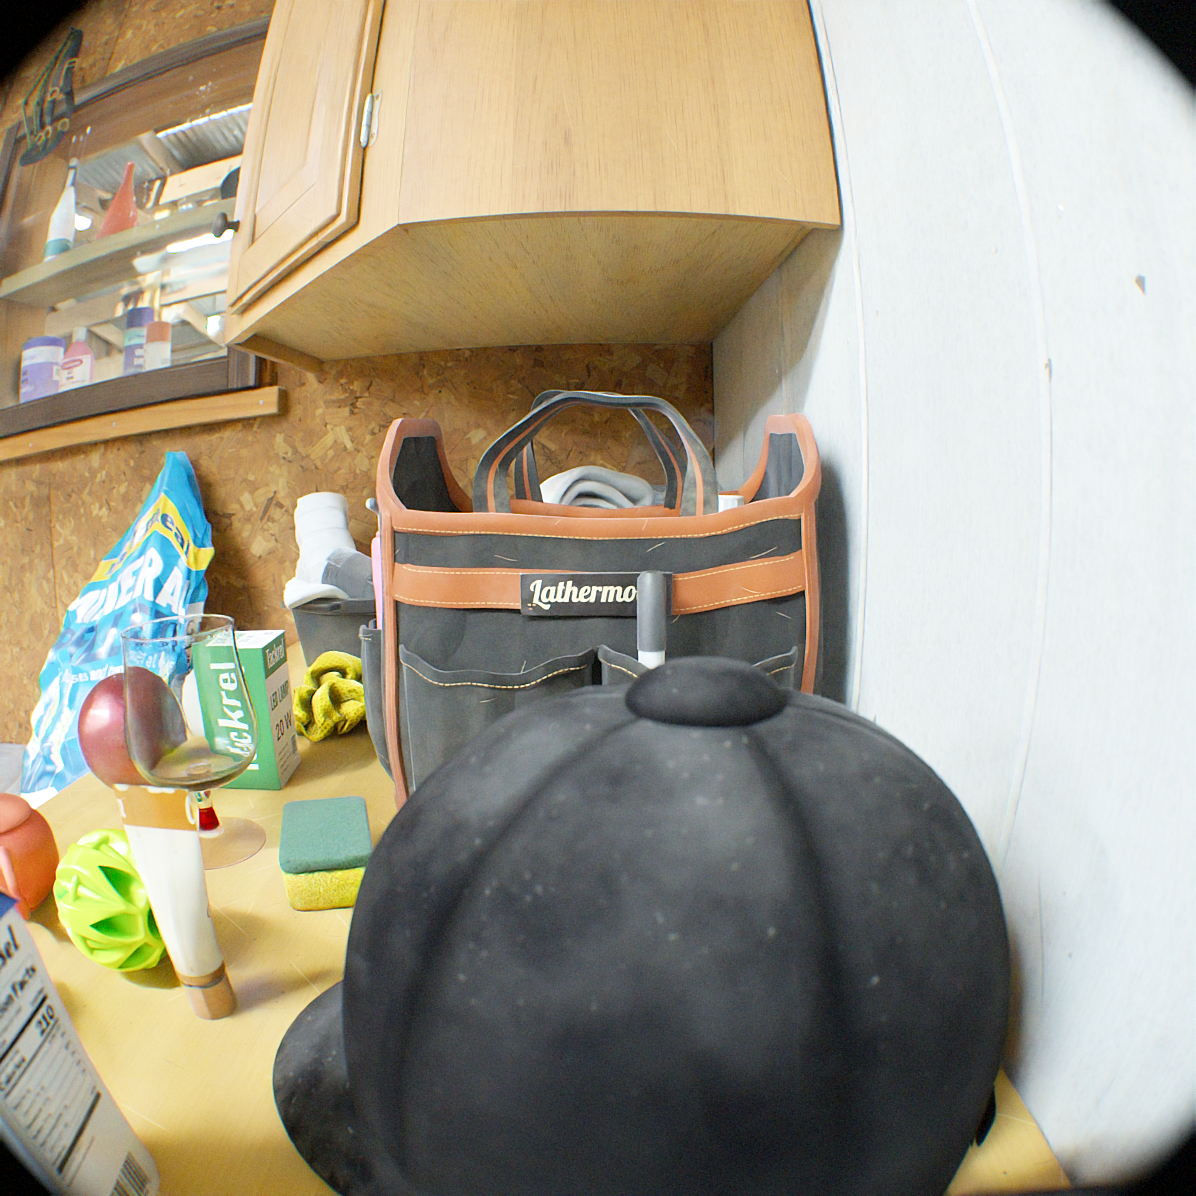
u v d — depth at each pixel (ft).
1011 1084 0.675
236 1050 0.788
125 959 0.833
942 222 0.942
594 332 3.106
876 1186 0.416
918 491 1.179
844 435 1.565
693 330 3.041
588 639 1.455
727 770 0.530
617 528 1.446
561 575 1.435
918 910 0.463
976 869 0.518
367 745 2.063
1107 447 0.628
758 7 1.269
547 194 1.380
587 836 0.507
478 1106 0.460
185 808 0.820
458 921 0.514
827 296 1.586
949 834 0.519
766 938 0.446
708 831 0.489
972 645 0.991
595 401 1.549
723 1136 0.406
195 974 0.821
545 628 1.466
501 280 2.179
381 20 1.399
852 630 1.562
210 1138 0.607
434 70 1.312
